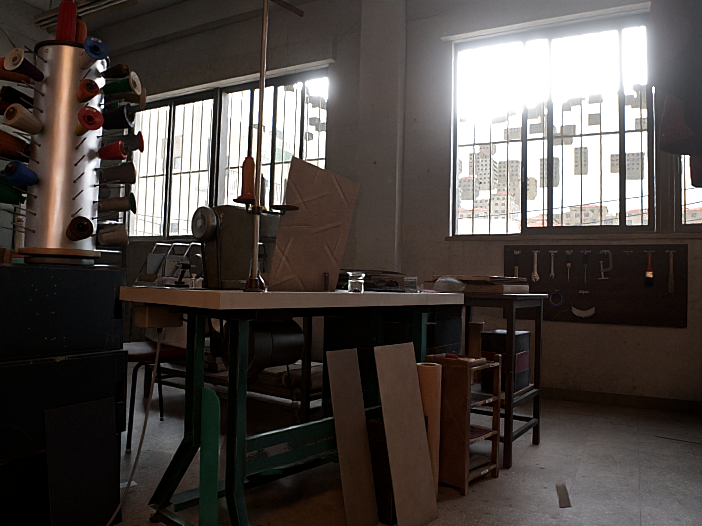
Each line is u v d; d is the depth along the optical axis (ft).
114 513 5.210
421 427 6.036
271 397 11.929
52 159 5.363
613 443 8.887
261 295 4.578
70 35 5.589
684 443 8.884
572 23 12.760
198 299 4.460
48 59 5.411
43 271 5.035
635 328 11.687
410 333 8.144
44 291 5.044
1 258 5.224
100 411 5.496
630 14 12.167
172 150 19.102
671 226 11.620
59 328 5.182
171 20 18.445
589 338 12.122
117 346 5.789
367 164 14.489
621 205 12.144
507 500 6.437
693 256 11.224
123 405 5.791
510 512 6.085
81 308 5.399
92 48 5.205
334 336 8.814
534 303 8.560
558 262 12.432
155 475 6.925
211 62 17.592
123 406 5.791
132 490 6.389
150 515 5.726
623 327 11.802
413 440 5.878
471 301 8.048
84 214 5.545
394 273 10.011
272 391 9.375
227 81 17.405
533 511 6.116
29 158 5.261
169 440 8.474
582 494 6.638
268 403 9.431
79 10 14.942
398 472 5.576
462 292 8.491
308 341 8.987
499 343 8.301
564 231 12.704
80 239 5.233
